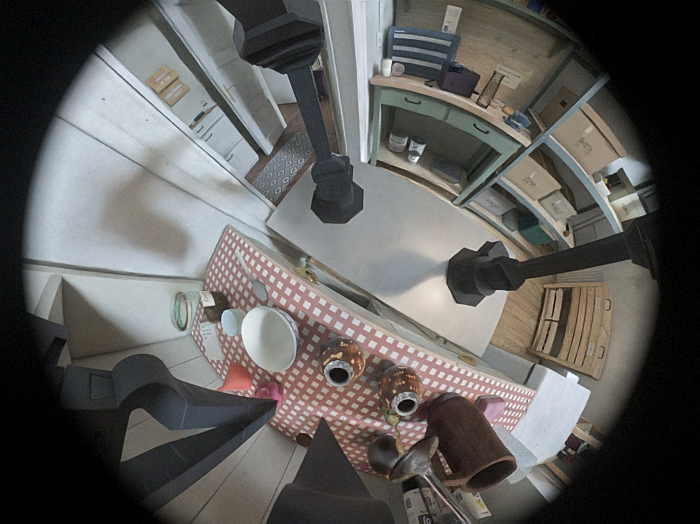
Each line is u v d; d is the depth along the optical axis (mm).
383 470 98
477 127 432
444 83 349
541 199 469
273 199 1421
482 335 305
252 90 910
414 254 401
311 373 248
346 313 269
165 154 127
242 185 359
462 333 323
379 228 434
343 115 712
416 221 421
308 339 267
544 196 439
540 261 123
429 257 392
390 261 408
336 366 168
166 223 198
